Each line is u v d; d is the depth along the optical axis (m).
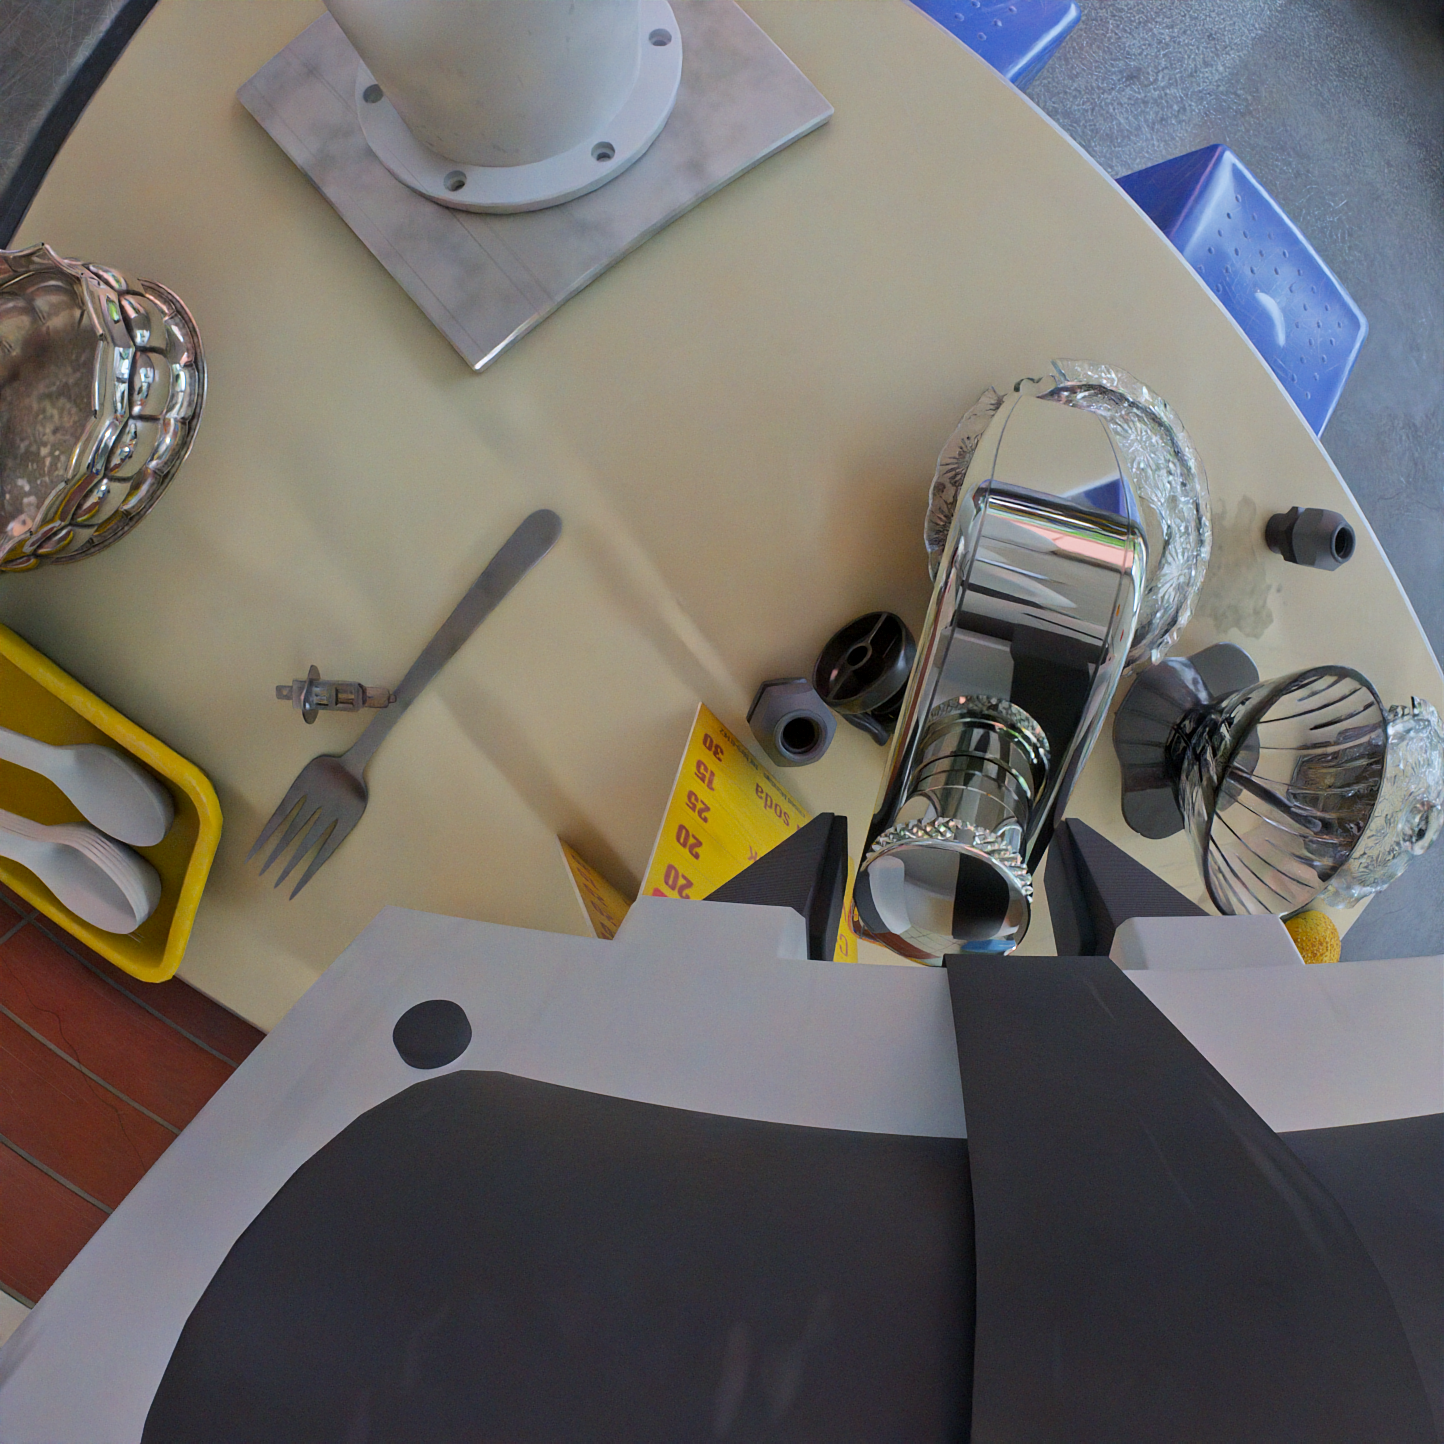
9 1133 0.205
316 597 0.268
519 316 0.236
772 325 0.255
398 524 0.263
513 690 0.288
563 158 0.210
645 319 0.250
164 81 0.188
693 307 0.250
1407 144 0.824
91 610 0.255
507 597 0.277
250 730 0.281
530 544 0.269
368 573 0.267
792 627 0.291
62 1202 0.202
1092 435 0.111
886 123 0.231
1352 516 0.300
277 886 0.286
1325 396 0.534
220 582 0.261
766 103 0.217
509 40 0.135
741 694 0.298
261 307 0.229
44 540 0.204
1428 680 0.339
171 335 0.221
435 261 0.225
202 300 0.224
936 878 0.071
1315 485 0.293
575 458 0.263
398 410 0.250
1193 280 0.258
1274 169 0.848
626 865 0.316
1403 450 1.027
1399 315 0.941
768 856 0.094
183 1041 0.320
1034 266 0.253
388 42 0.129
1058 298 0.258
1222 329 0.266
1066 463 0.090
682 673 0.293
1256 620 0.312
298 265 0.226
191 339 0.227
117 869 0.262
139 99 0.188
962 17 0.413
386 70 0.146
